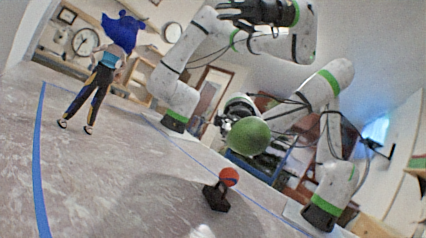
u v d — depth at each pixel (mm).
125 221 181
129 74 1629
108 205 189
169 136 758
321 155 643
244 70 3824
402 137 1123
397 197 854
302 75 2683
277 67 2970
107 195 207
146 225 195
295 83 3169
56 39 831
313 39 445
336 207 415
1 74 235
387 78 1268
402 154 1020
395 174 1021
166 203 273
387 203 936
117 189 234
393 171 1084
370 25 925
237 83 3837
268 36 591
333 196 430
